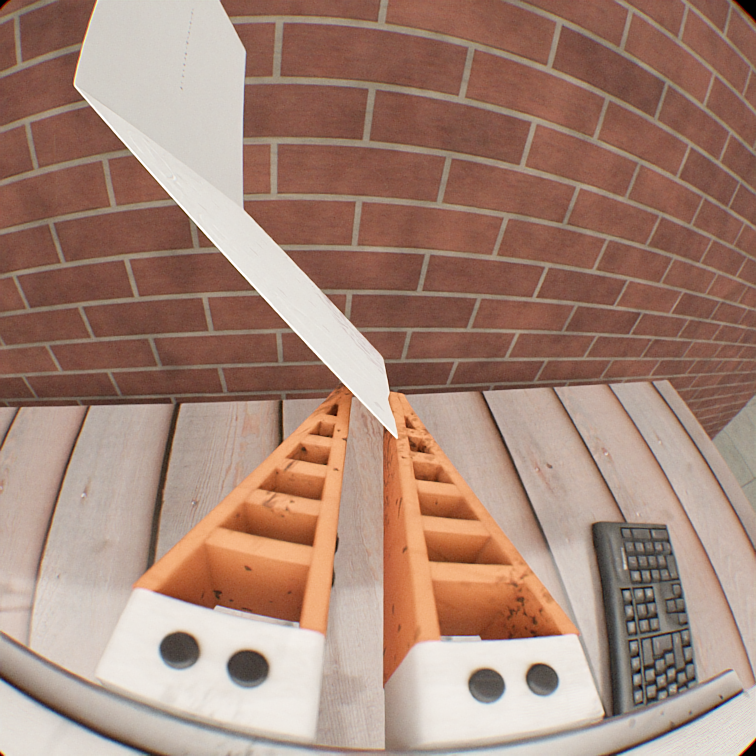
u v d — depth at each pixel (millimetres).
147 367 586
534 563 352
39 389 564
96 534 306
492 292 595
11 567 248
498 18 283
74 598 253
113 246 418
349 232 481
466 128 391
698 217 509
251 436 430
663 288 641
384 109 364
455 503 64
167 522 336
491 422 493
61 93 250
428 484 65
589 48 303
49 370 538
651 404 567
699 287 652
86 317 485
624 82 334
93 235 397
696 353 854
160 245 437
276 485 63
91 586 267
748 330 828
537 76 339
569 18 274
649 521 394
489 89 353
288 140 375
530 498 412
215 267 481
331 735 218
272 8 254
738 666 227
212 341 574
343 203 448
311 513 53
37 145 282
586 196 475
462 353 692
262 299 535
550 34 294
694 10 221
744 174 430
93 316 487
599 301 644
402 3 268
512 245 531
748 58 250
